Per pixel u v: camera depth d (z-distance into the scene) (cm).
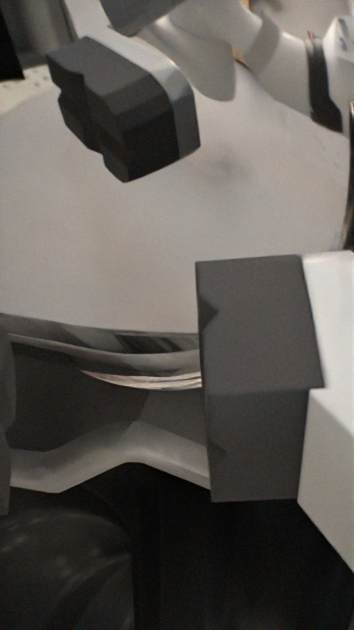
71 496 32.1
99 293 10.8
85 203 9.3
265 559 25.1
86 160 8.8
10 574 34.6
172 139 9.0
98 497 31.5
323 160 10.3
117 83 8.3
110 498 30.1
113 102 8.4
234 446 8.0
